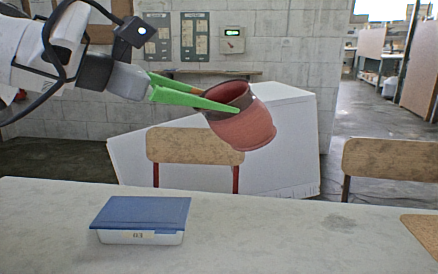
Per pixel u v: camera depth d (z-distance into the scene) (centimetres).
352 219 74.1
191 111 299.3
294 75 273.2
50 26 27.4
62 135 330.5
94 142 320.8
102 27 282.0
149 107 304.3
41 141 322.4
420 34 450.7
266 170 189.2
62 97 314.5
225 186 184.8
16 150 296.1
